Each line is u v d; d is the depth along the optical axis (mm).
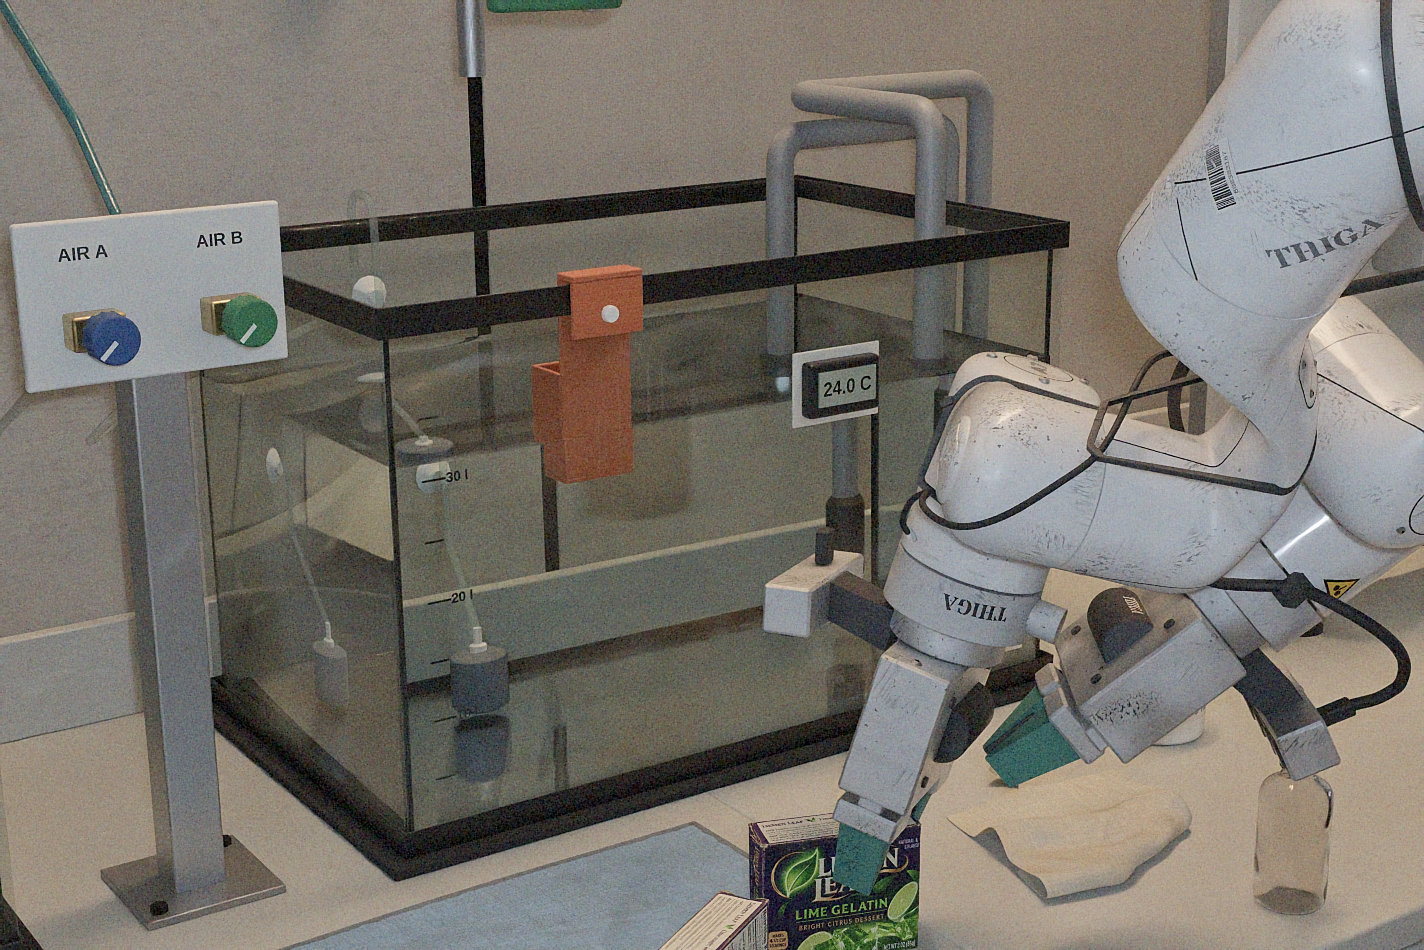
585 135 1542
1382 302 1589
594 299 1176
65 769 1335
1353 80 710
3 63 1296
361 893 1165
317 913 1143
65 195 1336
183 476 1104
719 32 1589
